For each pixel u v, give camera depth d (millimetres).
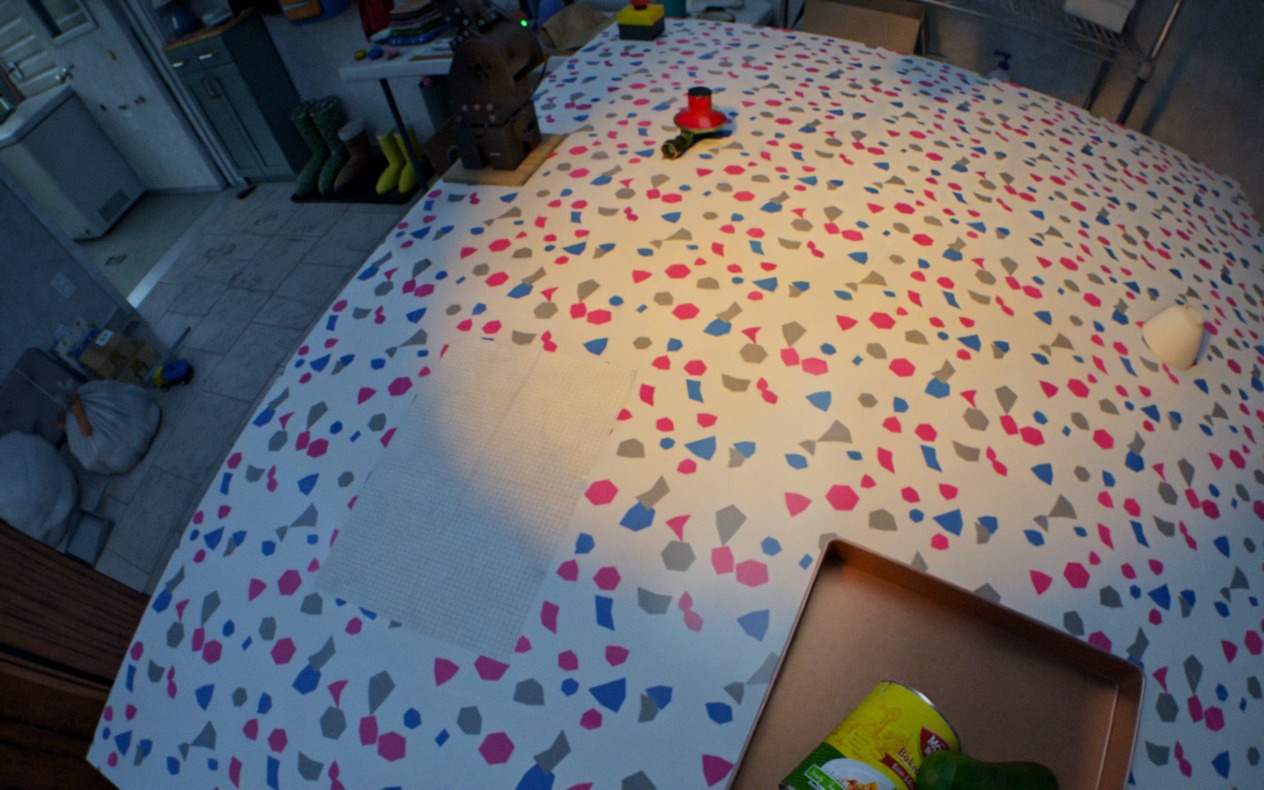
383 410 537
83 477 1635
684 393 531
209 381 1749
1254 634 439
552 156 688
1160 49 783
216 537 493
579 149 692
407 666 446
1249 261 646
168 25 1421
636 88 761
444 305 586
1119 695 421
